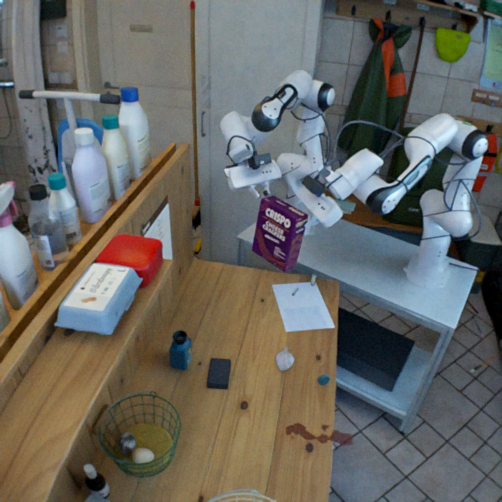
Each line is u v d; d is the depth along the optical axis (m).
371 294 1.799
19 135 3.377
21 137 3.384
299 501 0.980
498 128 2.688
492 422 2.109
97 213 1.155
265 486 1.010
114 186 1.238
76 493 0.930
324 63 2.702
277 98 1.526
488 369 2.423
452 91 2.645
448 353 2.525
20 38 2.654
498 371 2.408
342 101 2.811
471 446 1.995
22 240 0.843
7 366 0.669
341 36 2.597
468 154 1.443
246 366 1.308
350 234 2.159
